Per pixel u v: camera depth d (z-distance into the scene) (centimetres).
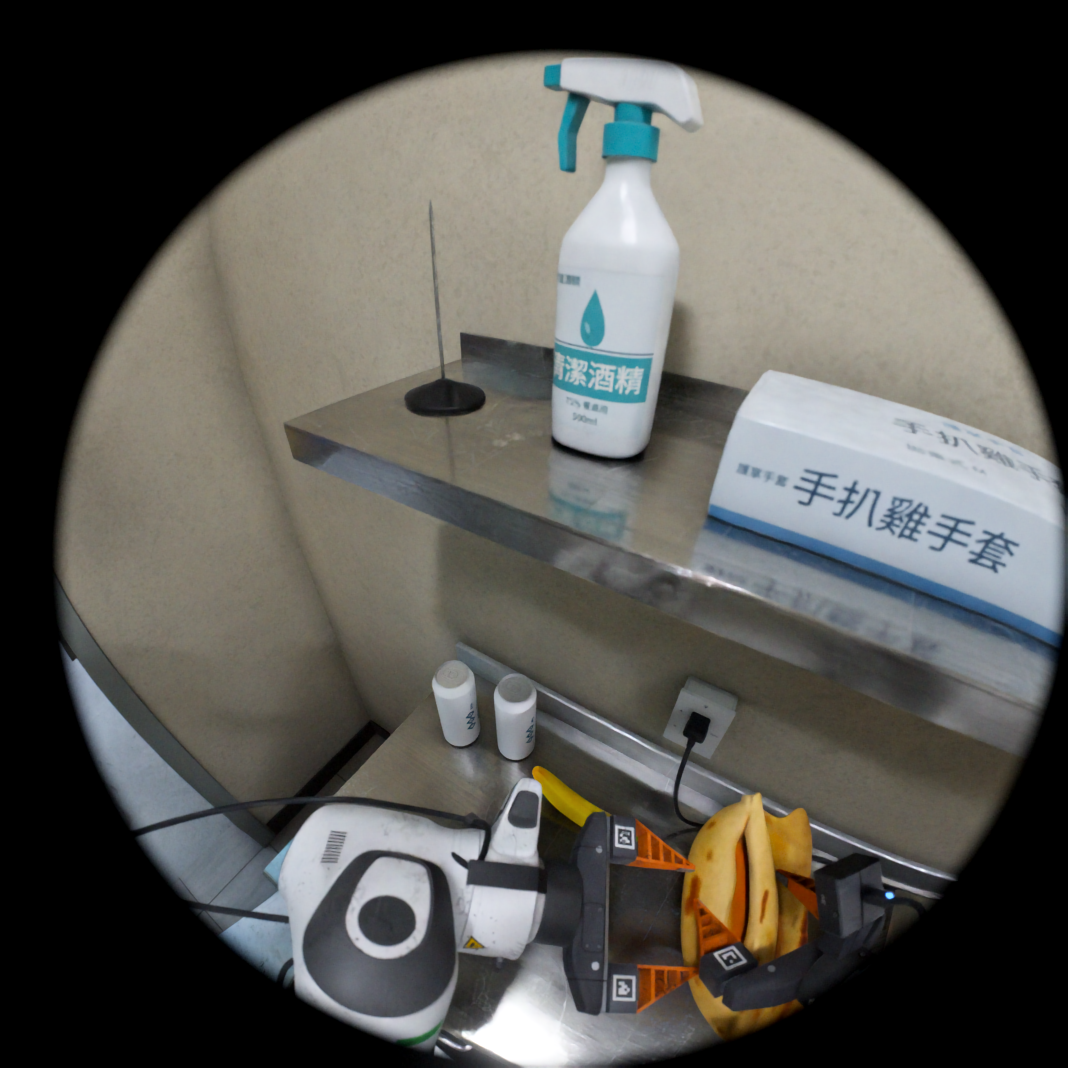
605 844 36.0
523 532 27.5
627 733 73.6
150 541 74.0
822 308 31.9
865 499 21.5
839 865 25.9
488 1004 47.9
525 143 35.3
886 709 47.7
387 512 77.6
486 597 76.1
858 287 29.9
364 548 89.0
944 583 21.4
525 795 35.3
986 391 28.5
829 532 23.4
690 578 22.9
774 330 34.6
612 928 56.0
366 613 105.9
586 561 26.1
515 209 39.3
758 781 65.9
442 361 38.2
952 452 21.7
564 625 69.3
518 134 35.1
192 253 61.6
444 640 92.5
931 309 27.9
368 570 93.2
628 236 23.6
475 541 69.3
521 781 36.1
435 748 75.7
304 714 125.2
